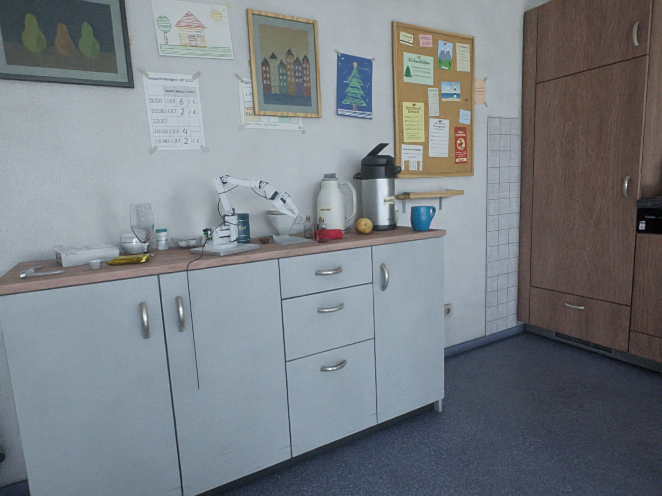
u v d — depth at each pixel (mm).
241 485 1513
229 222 1434
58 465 1163
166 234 1584
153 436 1283
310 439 1573
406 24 2116
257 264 1390
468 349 2633
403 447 1695
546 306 2645
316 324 1530
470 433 1767
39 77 1401
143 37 1554
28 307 1087
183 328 1275
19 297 1075
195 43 1644
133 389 1239
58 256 1331
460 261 2526
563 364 2373
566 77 2370
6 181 1400
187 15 1619
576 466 1535
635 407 1903
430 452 1655
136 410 1250
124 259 1271
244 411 1426
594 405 1936
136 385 1242
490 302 2695
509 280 2766
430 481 1494
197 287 1299
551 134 2486
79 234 1522
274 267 1421
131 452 1256
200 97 1678
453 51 2298
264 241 1601
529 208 2671
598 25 2193
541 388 2115
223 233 1447
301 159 1928
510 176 2656
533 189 2631
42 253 1473
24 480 1516
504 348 2637
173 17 1595
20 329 1084
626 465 1528
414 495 1431
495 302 2720
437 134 2305
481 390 2124
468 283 2582
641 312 2171
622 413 1860
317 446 1593
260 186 1433
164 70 1601
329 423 1609
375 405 1715
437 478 1508
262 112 1796
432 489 1455
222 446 1400
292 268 1456
